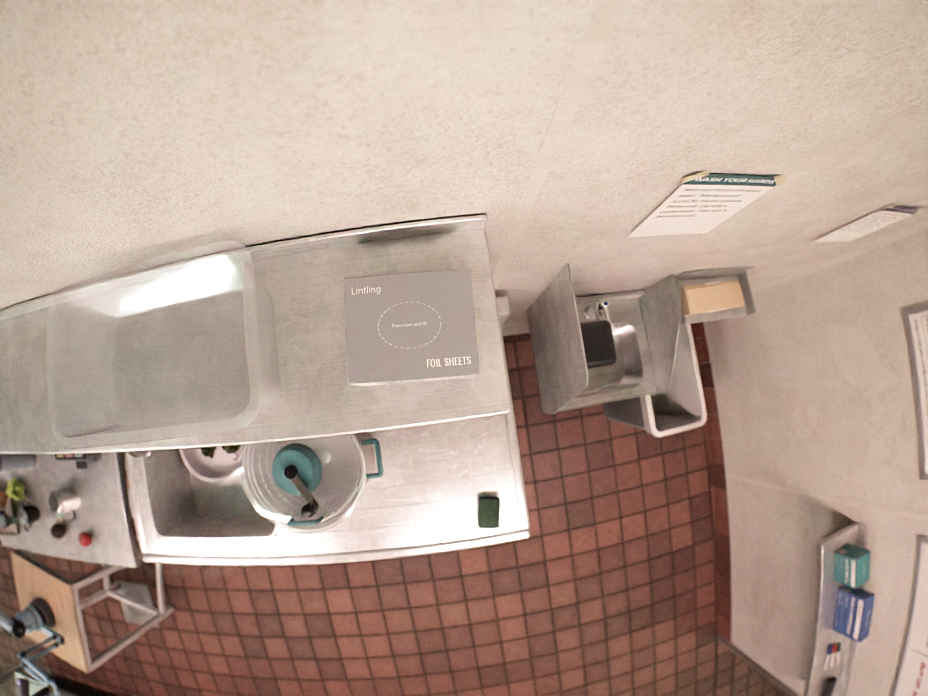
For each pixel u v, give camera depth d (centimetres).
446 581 197.9
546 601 200.5
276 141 35.2
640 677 196.0
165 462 123.9
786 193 62.2
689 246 90.9
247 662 177.4
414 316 52.1
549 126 40.5
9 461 88.9
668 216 69.1
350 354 50.6
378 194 50.2
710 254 100.0
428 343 51.7
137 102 24.1
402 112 35.2
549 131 41.4
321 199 48.5
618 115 39.4
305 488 86.5
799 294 143.4
